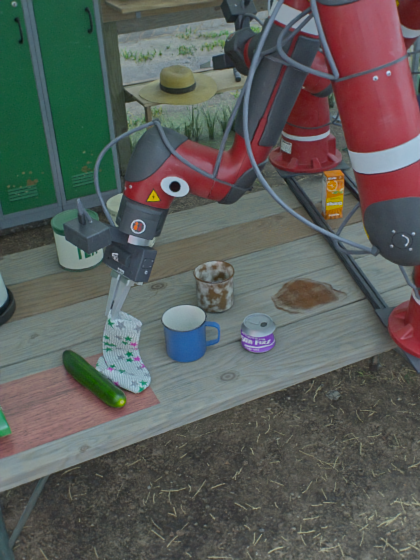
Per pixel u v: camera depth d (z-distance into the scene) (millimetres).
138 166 1171
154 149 1159
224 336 1422
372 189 1001
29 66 3064
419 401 2305
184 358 1348
